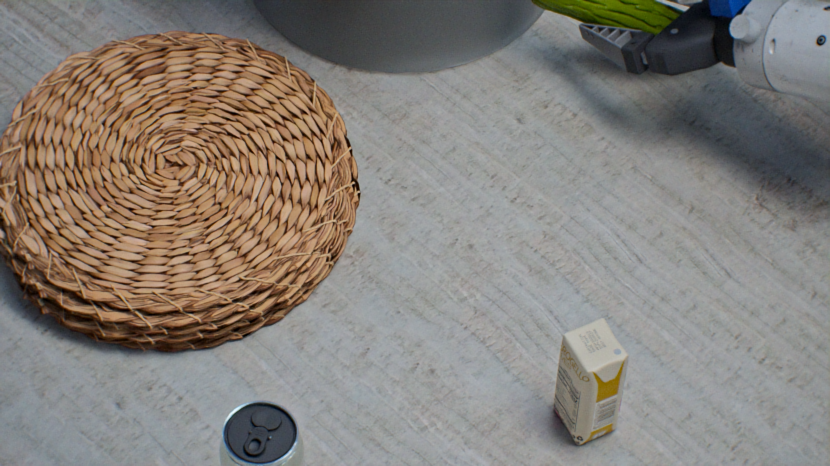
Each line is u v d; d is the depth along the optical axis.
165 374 1.708
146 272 1.708
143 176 1.763
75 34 1.910
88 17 1.922
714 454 1.673
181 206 1.744
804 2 1.685
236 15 1.925
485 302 1.752
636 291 1.760
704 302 1.755
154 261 1.713
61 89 1.813
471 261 1.775
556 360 1.721
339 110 1.864
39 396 1.695
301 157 1.775
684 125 1.860
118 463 1.661
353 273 1.767
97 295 1.695
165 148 1.779
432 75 1.888
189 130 1.790
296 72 1.827
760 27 1.686
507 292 1.758
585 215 1.804
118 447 1.669
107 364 1.713
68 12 1.925
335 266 1.771
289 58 1.897
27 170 1.763
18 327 1.732
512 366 1.718
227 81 1.819
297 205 1.749
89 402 1.692
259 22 1.921
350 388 1.704
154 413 1.688
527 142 1.847
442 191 1.816
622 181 1.825
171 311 1.689
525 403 1.698
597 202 1.812
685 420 1.691
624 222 1.800
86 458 1.663
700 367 1.719
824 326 1.743
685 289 1.762
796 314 1.750
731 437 1.682
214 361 1.716
